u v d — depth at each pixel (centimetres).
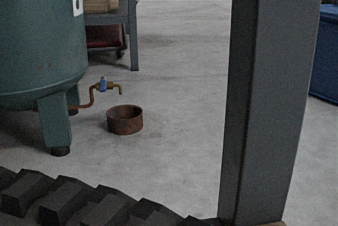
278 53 19.5
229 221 26.6
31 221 8.1
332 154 85.6
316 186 73.2
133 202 10.6
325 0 268.0
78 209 9.0
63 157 84.7
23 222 8.1
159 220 8.2
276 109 21.3
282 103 21.2
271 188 24.5
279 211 25.9
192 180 76.2
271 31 18.7
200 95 123.3
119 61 165.6
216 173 78.6
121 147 89.5
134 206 9.9
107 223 7.6
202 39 212.1
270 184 24.3
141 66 157.1
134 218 9.4
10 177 11.5
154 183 75.2
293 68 20.1
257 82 20.2
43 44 71.0
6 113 110.1
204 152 87.2
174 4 403.9
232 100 23.6
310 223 62.5
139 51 183.6
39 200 9.3
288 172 24.1
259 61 19.5
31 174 10.0
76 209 8.9
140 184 74.8
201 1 440.9
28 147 89.2
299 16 18.6
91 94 94.1
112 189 10.4
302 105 21.5
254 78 20.0
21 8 64.8
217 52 181.5
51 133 82.0
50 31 71.2
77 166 81.1
